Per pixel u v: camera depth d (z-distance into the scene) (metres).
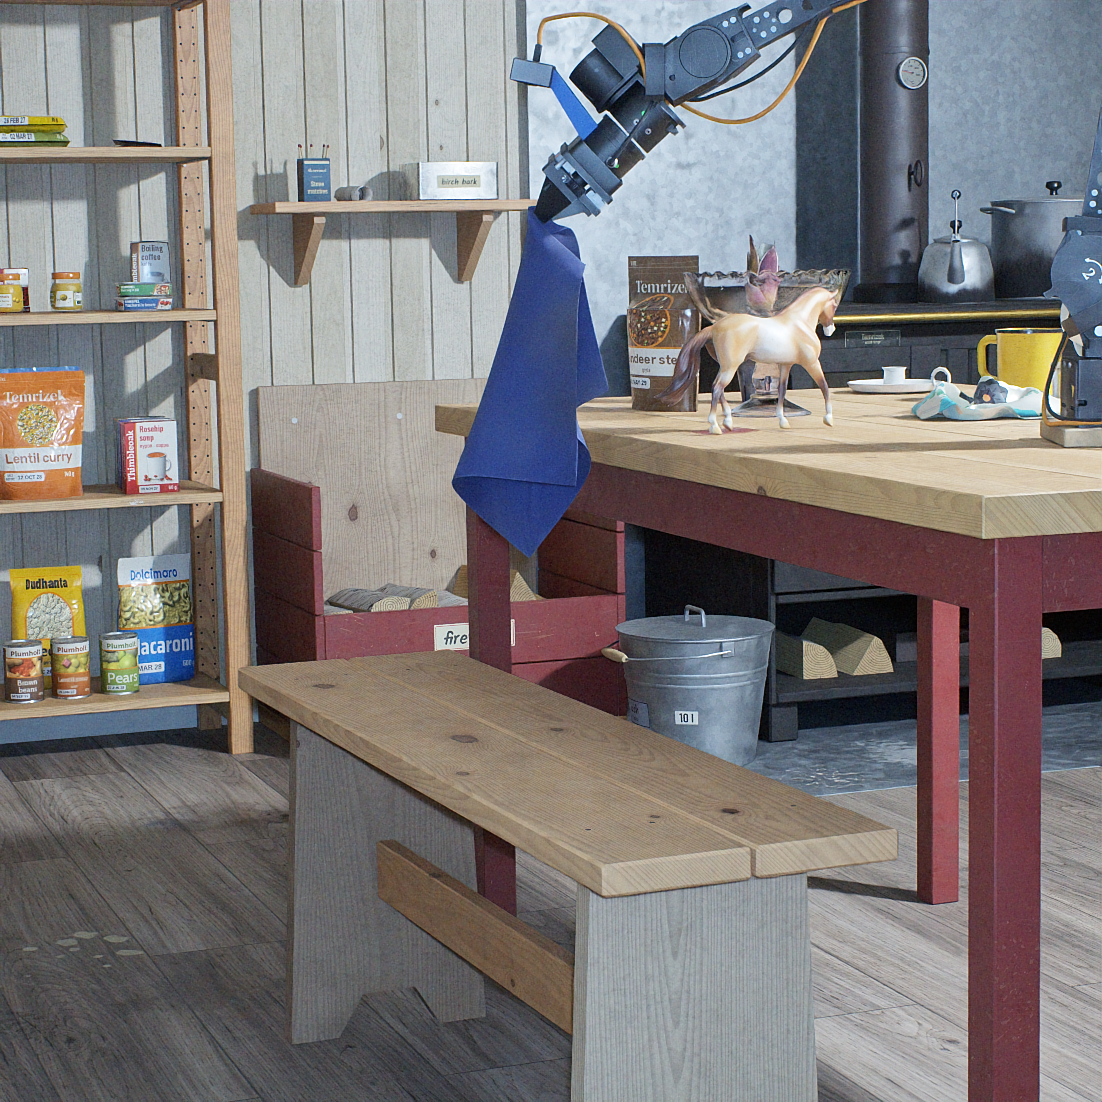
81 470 4.841
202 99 4.849
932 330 4.699
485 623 3.245
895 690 4.753
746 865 2.073
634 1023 2.167
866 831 2.121
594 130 2.506
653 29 5.133
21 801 4.319
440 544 5.090
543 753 2.475
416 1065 2.879
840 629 4.998
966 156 5.426
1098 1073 2.808
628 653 4.480
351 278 4.997
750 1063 2.217
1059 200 4.915
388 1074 2.849
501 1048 2.935
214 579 4.916
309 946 2.959
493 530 3.235
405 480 5.049
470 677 2.923
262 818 4.155
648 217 5.173
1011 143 5.462
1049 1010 3.041
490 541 3.236
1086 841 3.892
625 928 2.154
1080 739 4.674
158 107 4.820
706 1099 2.203
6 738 4.836
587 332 2.494
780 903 2.212
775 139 5.258
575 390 2.489
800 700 4.681
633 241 5.167
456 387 5.067
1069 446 2.399
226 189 4.572
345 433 4.993
